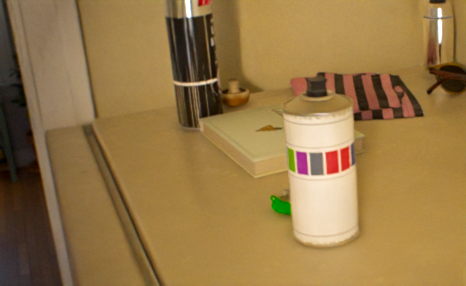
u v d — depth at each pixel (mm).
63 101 1194
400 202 809
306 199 707
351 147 707
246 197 842
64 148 1042
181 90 1060
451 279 653
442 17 1245
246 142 949
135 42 1229
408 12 1424
